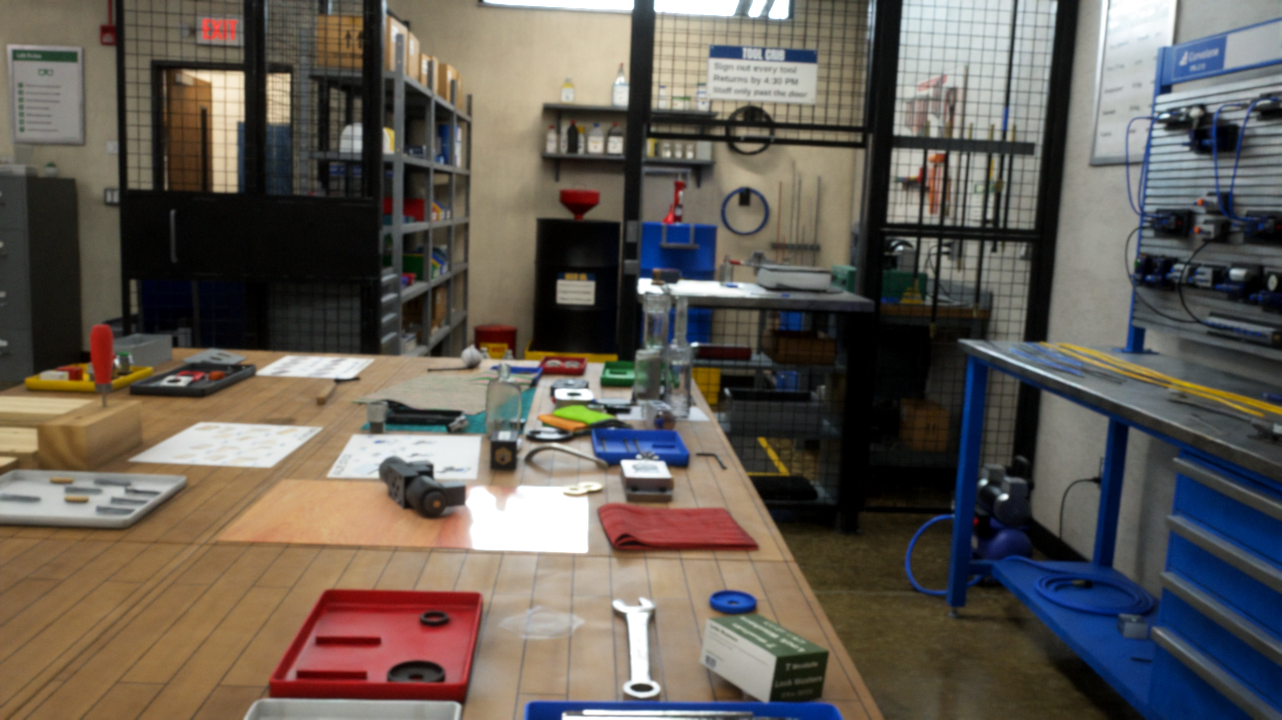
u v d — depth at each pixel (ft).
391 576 3.802
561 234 22.674
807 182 24.800
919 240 14.093
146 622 3.298
